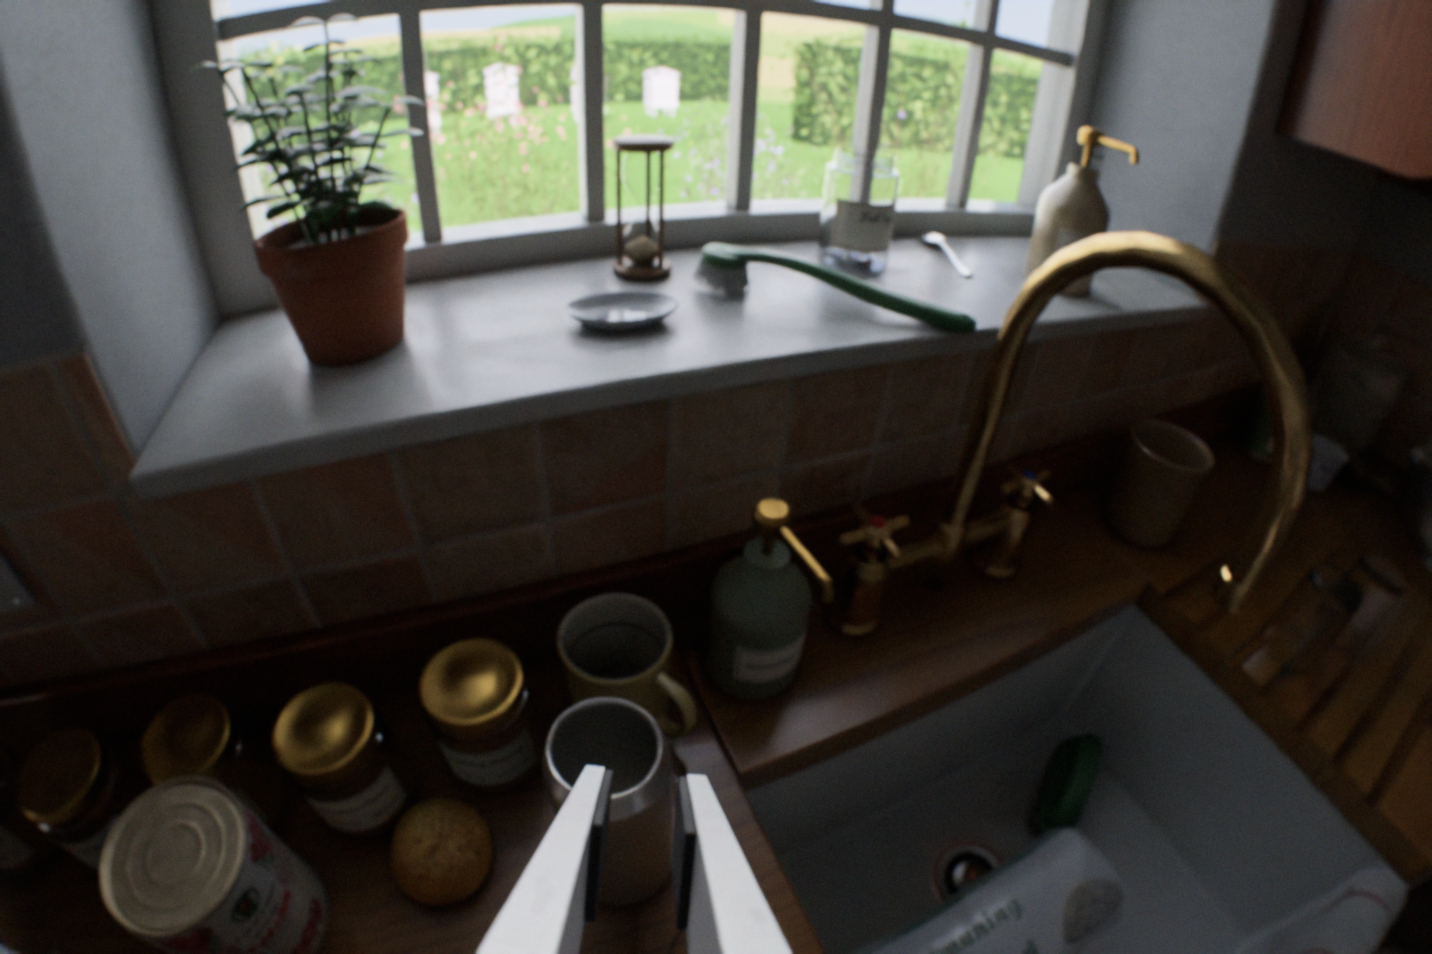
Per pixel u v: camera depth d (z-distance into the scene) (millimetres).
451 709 377
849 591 540
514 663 410
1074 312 573
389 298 421
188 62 381
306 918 305
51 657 358
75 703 367
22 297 248
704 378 436
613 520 503
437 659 408
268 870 280
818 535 581
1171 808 597
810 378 499
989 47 655
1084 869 469
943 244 686
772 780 478
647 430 467
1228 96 559
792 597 456
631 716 330
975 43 647
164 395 378
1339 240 801
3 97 197
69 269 264
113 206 315
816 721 488
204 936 232
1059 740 734
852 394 526
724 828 100
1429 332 746
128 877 236
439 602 483
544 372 420
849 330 494
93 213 290
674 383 429
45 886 291
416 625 461
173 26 360
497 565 483
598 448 459
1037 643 552
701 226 652
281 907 283
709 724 485
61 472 302
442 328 478
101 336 298
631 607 476
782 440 526
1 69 191
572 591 502
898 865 614
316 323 395
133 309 341
